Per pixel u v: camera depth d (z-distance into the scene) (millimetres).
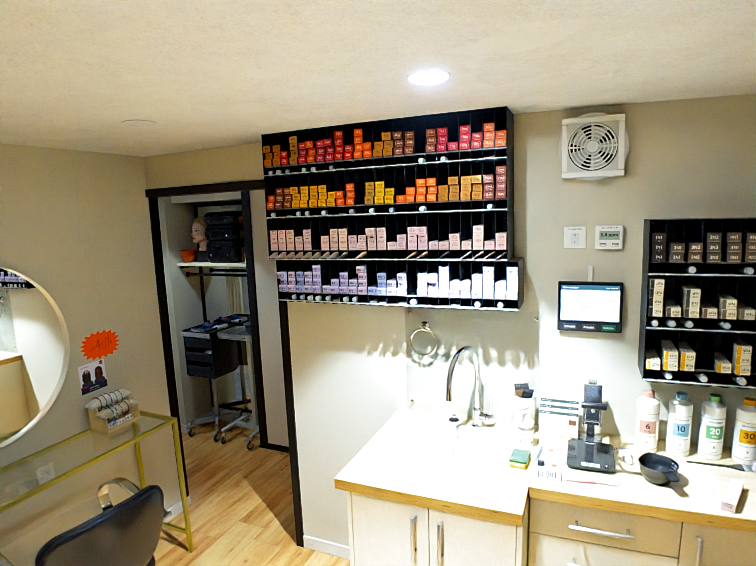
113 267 2552
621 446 1837
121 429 2612
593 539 1565
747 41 1066
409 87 1453
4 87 1216
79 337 2378
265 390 3782
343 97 1550
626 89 1532
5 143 2020
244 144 2433
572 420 1903
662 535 1477
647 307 1697
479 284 1896
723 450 1754
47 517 2220
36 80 1180
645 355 1735
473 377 2140
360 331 2328
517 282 1840
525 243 1971
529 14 917
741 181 1645
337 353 2397
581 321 1900
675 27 986
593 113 1749
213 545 2686
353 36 1012
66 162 2289
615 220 1827
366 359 2338
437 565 1576
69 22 852
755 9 882
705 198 1697
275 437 3813
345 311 2344
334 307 2365
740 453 1646
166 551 2637
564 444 1880
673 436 1733
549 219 1921
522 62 1229
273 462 3620
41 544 2190
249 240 3625
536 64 1249
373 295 2146
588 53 1162
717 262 1556
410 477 1694
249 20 901
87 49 995
